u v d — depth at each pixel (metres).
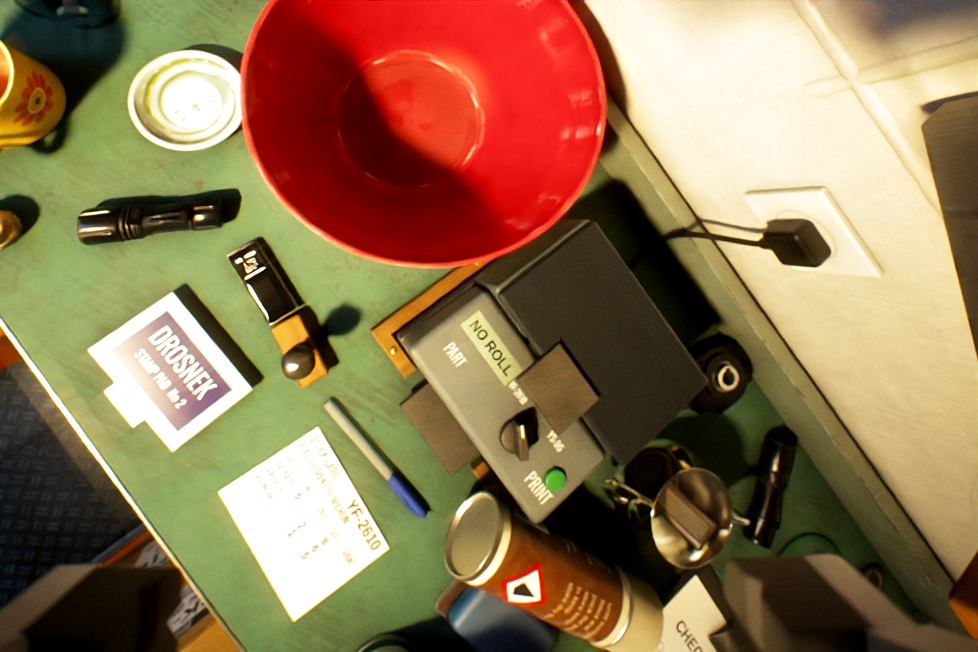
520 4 0.521
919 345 0.436
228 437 0.481
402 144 0.569
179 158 0.512
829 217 0.422
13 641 0.055
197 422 0.463
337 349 0.519
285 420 0.496
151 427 0.466
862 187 0.393
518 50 0.557
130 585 0.066
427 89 0.589
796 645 0.059
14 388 1.158
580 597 0.464
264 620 0.462
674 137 0.540
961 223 0.205
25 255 0.464
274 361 0.502
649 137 0.574
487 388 0.470
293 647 0.464
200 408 0.466
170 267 0.493
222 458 0.476
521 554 0.448
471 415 0.462
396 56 0.584
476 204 0.534
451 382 0.462
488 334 0.478
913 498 0.565
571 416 0.453
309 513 0.486
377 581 0.492
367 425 0.514
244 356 0.496
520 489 0.461
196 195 0.510
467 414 0.461
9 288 0.456
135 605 0.063
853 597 0.065
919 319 0.420
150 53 0.522
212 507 0.467
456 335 0.471
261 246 0.518
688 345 0.623
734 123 0.461
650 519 0.495
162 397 0.459
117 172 0.495
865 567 0.632
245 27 0.552
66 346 0.460
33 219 0.470
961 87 0.301
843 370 0.535
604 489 0.515
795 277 0.513
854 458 0.577
